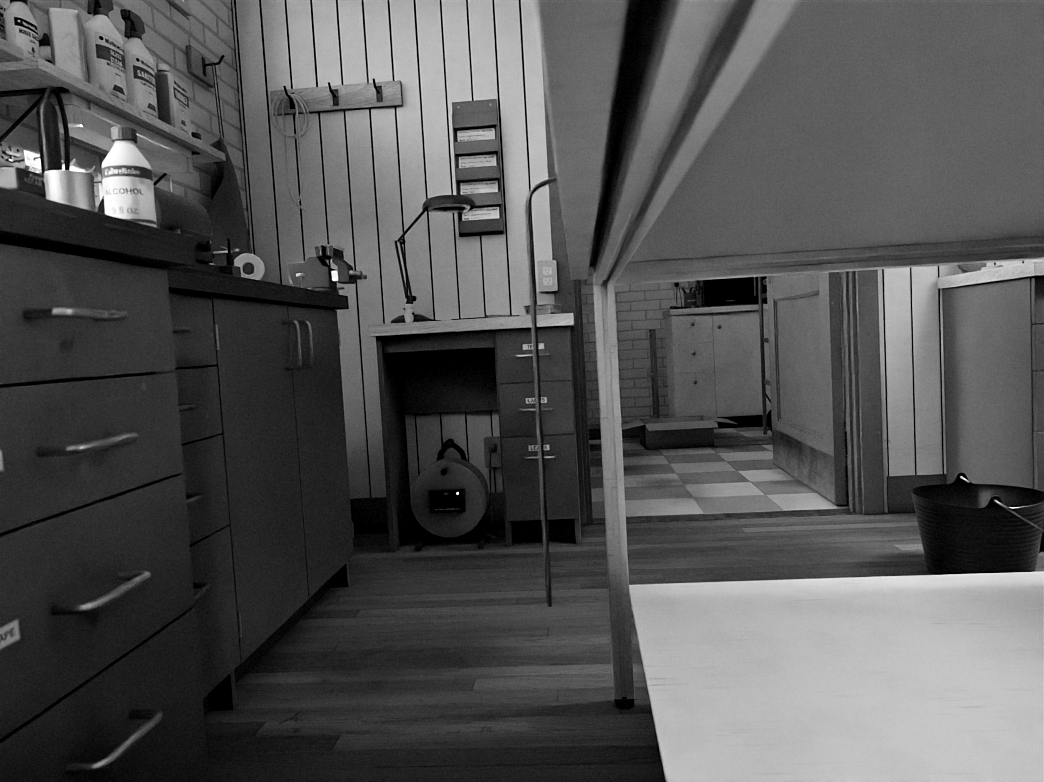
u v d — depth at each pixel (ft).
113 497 2.968
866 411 9.513
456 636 6.355
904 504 9.582
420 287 9.850
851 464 9.708
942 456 9.542
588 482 9.952
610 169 2.083
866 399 9.504
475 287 9.801
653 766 4.288
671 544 8.758
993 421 8.352
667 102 1.076
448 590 7.558
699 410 18.580
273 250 9.951
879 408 9.500
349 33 9.708
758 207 2.884
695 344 18.486
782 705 3.315
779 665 3.708
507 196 9.701
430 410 9.847
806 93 1.499
